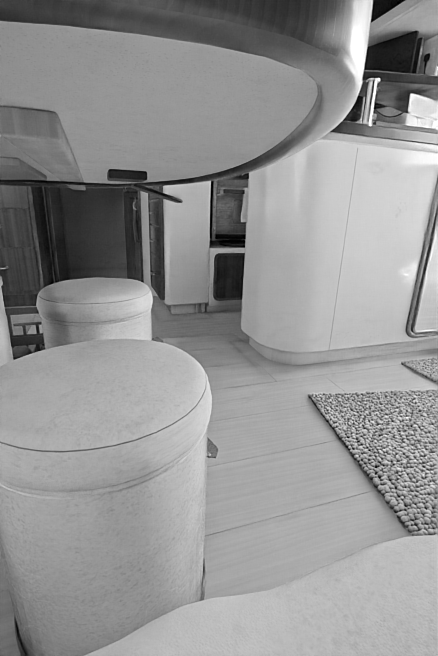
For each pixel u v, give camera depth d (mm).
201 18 108
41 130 252
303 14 116
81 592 404
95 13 104
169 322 2016
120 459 356
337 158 1223
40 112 249
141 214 2416
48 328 904
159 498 405
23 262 2094
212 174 665
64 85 198
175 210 1946
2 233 2014
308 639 171
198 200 1968
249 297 1578
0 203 1966
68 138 357
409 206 1381
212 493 814
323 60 131
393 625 172
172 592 472
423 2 1611
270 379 1374
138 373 460
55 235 2659
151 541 416
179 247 2017
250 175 1474
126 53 154
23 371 458
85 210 3450
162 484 402
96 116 265
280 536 712
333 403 1181
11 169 578
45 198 2492
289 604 190
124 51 152
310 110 230
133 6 102
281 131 295
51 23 110
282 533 719
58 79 189
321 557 672
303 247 1314
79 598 407
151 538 415
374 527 739
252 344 1697
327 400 1194
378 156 1270
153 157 474
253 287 1529
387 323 1538
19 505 371
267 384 1333
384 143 1284
